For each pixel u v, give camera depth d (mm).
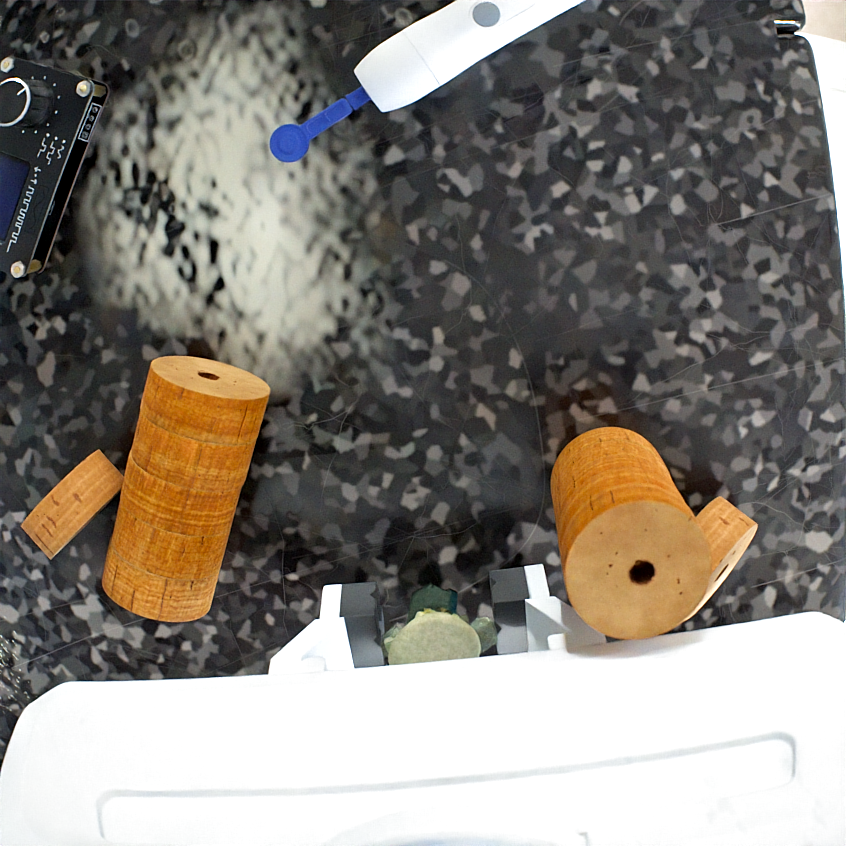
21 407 272
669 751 184
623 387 258
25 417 273
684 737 186
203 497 244
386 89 228
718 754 183
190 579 251
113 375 268
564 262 251
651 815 169
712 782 176
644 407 259
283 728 202
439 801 183
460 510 270
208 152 250
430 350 260
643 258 249
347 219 253
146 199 255
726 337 253
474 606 277
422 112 244
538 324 256
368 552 275
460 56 226
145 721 207
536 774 185
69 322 265
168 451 238
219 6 240
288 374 264
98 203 256
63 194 252
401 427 265
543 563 272
